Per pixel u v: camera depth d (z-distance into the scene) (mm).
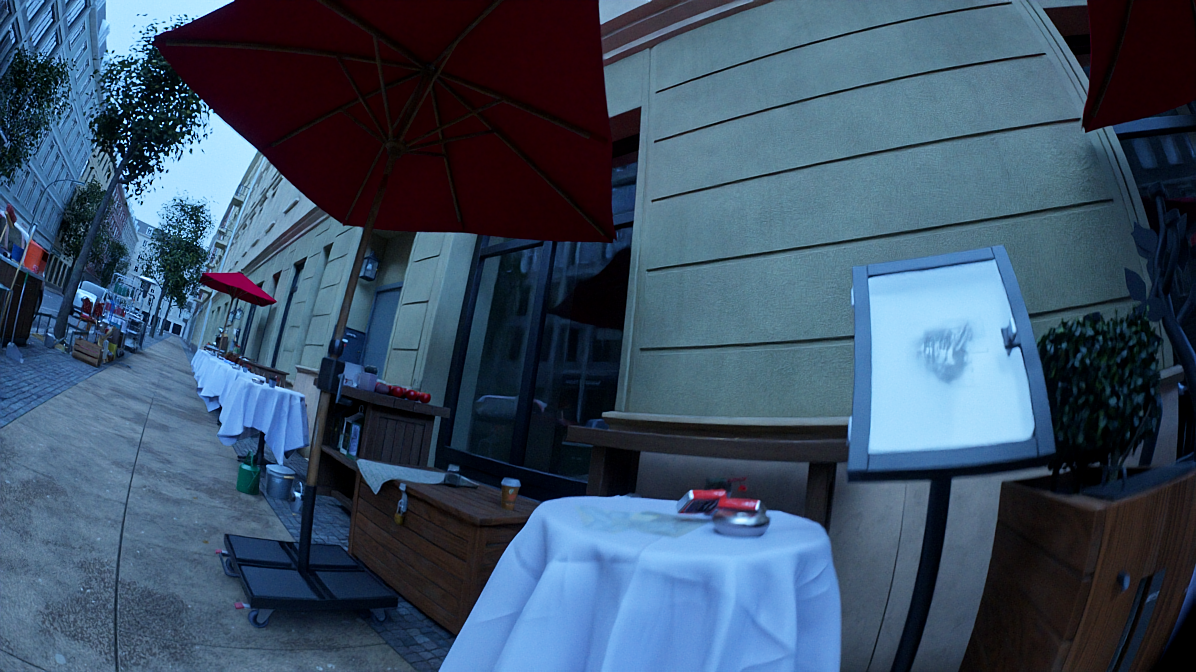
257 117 1803
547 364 4369
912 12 1503
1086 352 351
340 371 1515
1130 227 626
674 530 733
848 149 1608
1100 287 715
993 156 1140
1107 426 282
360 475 1918
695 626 512
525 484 2392
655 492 1641
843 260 1499
